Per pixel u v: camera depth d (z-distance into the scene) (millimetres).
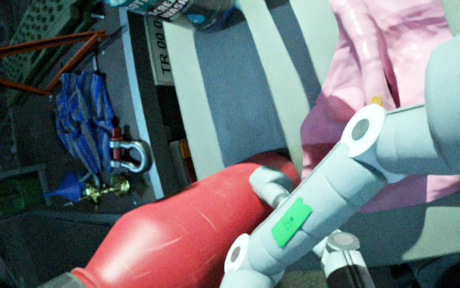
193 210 133
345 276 71
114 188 585
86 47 564
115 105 595
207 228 126
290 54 258
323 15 235
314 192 53
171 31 325
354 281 67
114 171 634
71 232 2233
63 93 638
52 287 73
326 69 244
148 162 548
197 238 117
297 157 271
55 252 2705
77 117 596
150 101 574
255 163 229
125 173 611
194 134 329
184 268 103
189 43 314
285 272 1136
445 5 175
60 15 563
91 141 603
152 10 200
